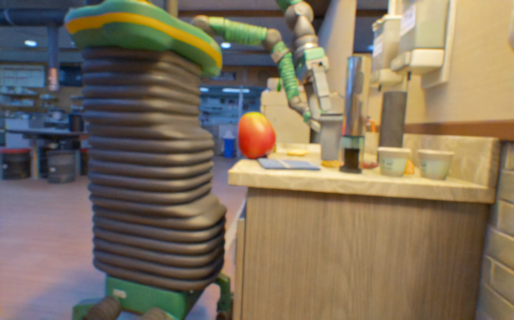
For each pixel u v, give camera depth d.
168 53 0.772
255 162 0.619
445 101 0.586
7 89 7.481
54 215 2.252
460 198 0.444
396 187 0.455
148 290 0.843
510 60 0.424
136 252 0.841
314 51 0.576
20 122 5.332
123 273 0.861
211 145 0.938
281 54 0.641
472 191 0.441
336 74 1.800
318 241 0.488
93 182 0.879
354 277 0.486
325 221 0.484
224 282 1.055
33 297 1.214
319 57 0.575
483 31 0.485
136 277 0.847
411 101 0.740
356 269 0.484
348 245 0.482
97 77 0.781
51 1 3.672
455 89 0.555
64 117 7.306
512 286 0.399
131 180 0.802
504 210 0.420
